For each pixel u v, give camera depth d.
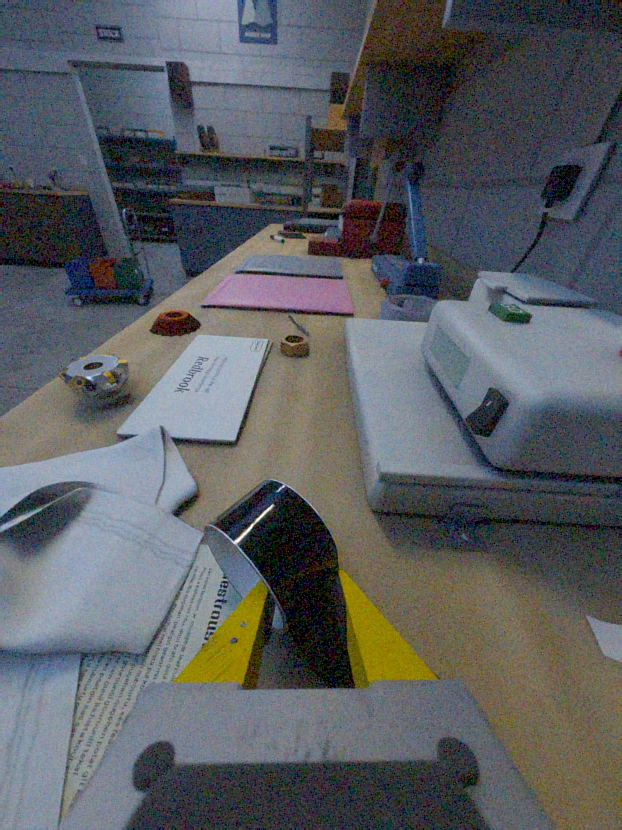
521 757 0.127
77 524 0.191
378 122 0.927
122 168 5.833
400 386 0.292
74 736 0.125
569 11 0.291
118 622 0.148
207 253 3.889
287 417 0.306
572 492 0.194
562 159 0.432
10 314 2.728
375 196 1.908
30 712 0.129
